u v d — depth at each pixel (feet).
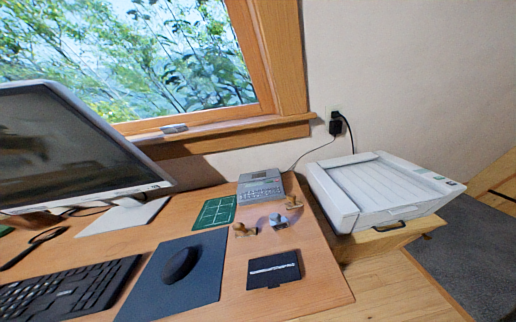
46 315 0.856
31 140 0.992
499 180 3.343
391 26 1.144
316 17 1.027
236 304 0.825
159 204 1.737
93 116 0.991
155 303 0.872
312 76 1.304
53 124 0.954
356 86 1.445
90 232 1.456
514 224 3.150
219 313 0.799
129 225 1.474
